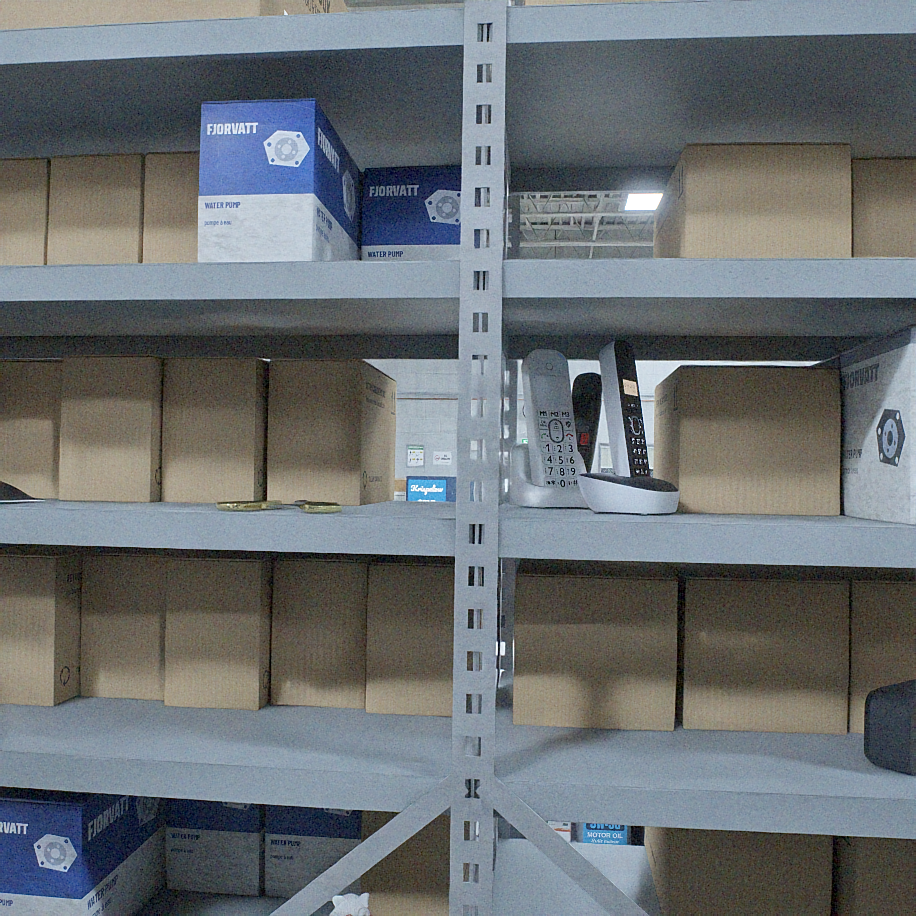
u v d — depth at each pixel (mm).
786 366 974
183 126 1096
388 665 999
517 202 1243
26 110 1049
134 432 1022
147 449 1020
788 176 935
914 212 966
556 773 809
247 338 1267
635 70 923
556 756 858
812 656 945
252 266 823
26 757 838
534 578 965
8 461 1085
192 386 1036
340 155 965
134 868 985
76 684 1048
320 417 1036
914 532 756
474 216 798
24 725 924
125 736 895
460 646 792
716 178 942
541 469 1050
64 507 858
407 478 11111
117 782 828
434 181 1048
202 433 1033
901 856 913
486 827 786
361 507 988
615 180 1216
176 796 821
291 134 863
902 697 817
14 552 1030
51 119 1076
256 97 1007
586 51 884
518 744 895
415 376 11894
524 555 791
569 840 3125
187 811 1053
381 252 1053
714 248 940
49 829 875
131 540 831
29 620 1003
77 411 1030
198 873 1051
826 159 932
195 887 1051
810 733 944
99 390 1027
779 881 953
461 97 999
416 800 791
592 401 1157
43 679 1000
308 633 1026
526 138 1119
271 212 863
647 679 950
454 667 792
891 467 841
